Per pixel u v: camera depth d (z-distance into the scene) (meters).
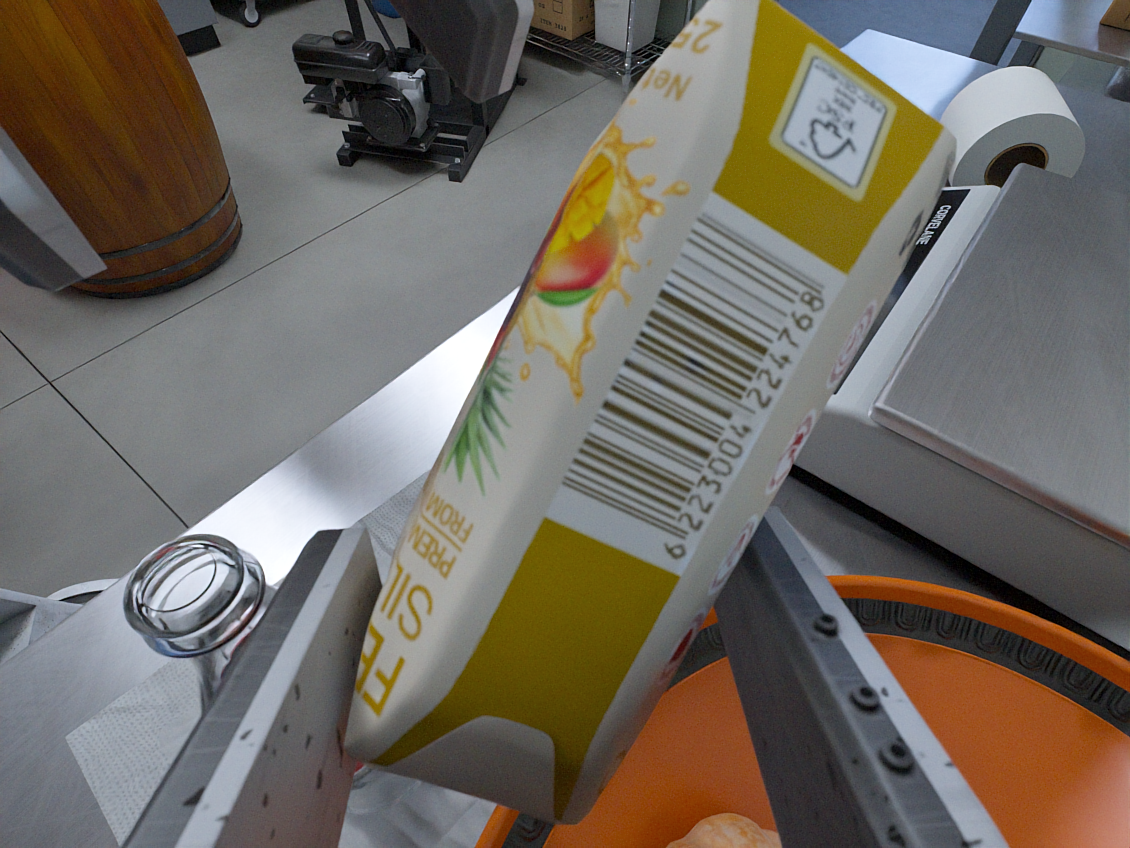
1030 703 0.243
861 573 0.318
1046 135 0.460
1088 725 0.237
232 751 0.058
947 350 0.299
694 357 0.067
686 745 0.234
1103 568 0.265
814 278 0.067
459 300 1.762
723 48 0.063
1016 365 0.294
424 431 0.365
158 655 0.284
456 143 2.144
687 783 0.231
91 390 1.523
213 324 1.674
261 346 1.630
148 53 1.409
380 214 2.003
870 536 0.331
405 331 1.679
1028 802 0.236
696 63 0.064
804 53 0.065
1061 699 0.241
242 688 0.064
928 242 0.388
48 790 0.251
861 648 0.068
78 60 1.291
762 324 0.067
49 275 0.080
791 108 0.064
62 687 0.274
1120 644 0.287
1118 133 0.610
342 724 0.080
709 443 0.069
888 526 0.335
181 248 1.680
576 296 0.068
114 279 1.655
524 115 2.429
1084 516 0.249
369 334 1.668
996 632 0.248
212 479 1.378
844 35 2.991
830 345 0.069
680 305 0.065
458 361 0.401
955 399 0.280
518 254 1.897
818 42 0.066
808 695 0.064
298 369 1.584
